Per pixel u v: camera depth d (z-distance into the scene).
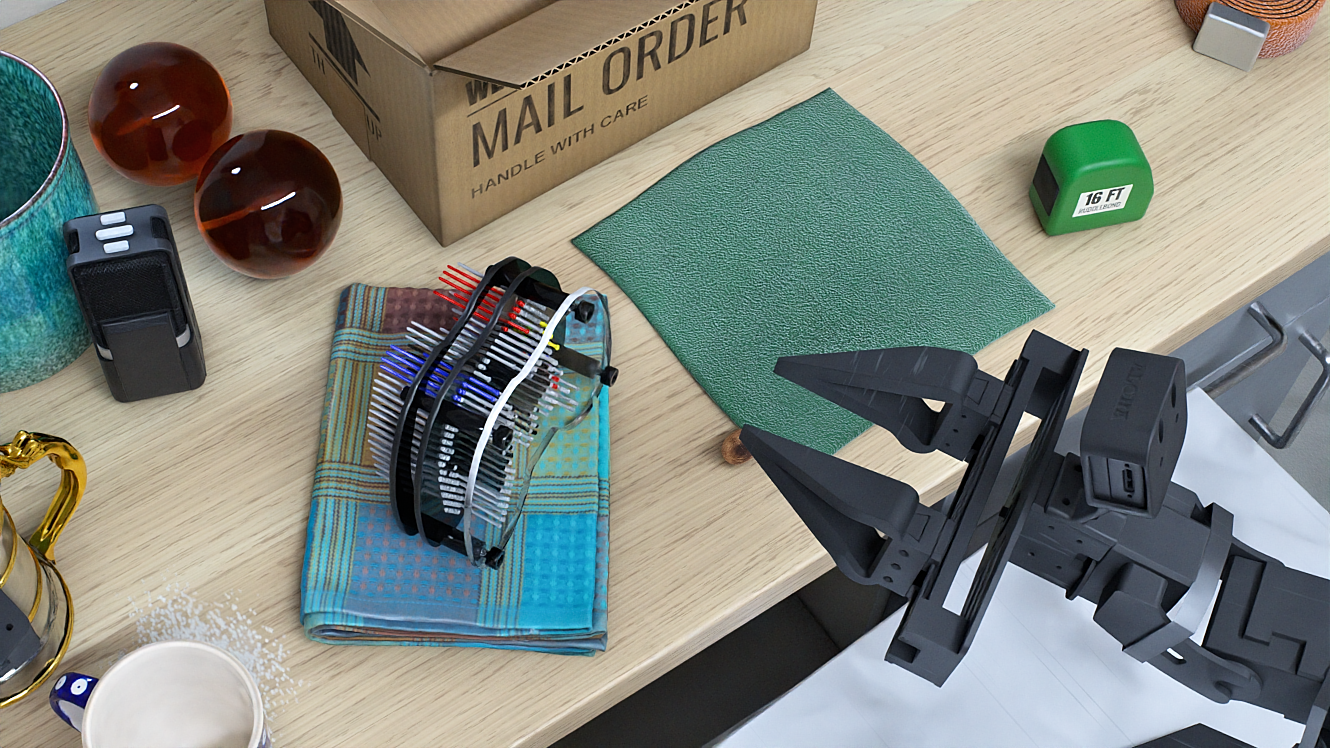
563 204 1.180
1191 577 0.694
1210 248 1.192
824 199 1.191
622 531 1.057
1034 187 1.186
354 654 1.007
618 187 1.189
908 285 1.159
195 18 1.247
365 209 1.168
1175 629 0.694
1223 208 1.210
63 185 1.007
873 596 1.360
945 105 1.243
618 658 1.015
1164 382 0.640
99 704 0.885
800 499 0.734
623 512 1.064
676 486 1.075
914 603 0.697
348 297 1.114
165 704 0.943
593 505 1.046
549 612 1.009
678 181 1.191
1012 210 1.199
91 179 1.169
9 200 1.145
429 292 1.117
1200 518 0.724
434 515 0.996
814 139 1.216
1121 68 1.272
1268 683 0.707
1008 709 1.014
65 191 1.012
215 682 0.930
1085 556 0.718
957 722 1.008
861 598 1.381
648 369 1.117
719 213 1.180
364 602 1.003
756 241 1.170
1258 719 1.019
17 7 1.232
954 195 1.202
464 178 1.112
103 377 1.091
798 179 1.199
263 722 0.891
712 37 1.172
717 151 1.206
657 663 1.023
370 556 1.023
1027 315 1.151
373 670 1.003
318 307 1.127
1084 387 1.129
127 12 1.246
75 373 1.092
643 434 1.092
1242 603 0.715
